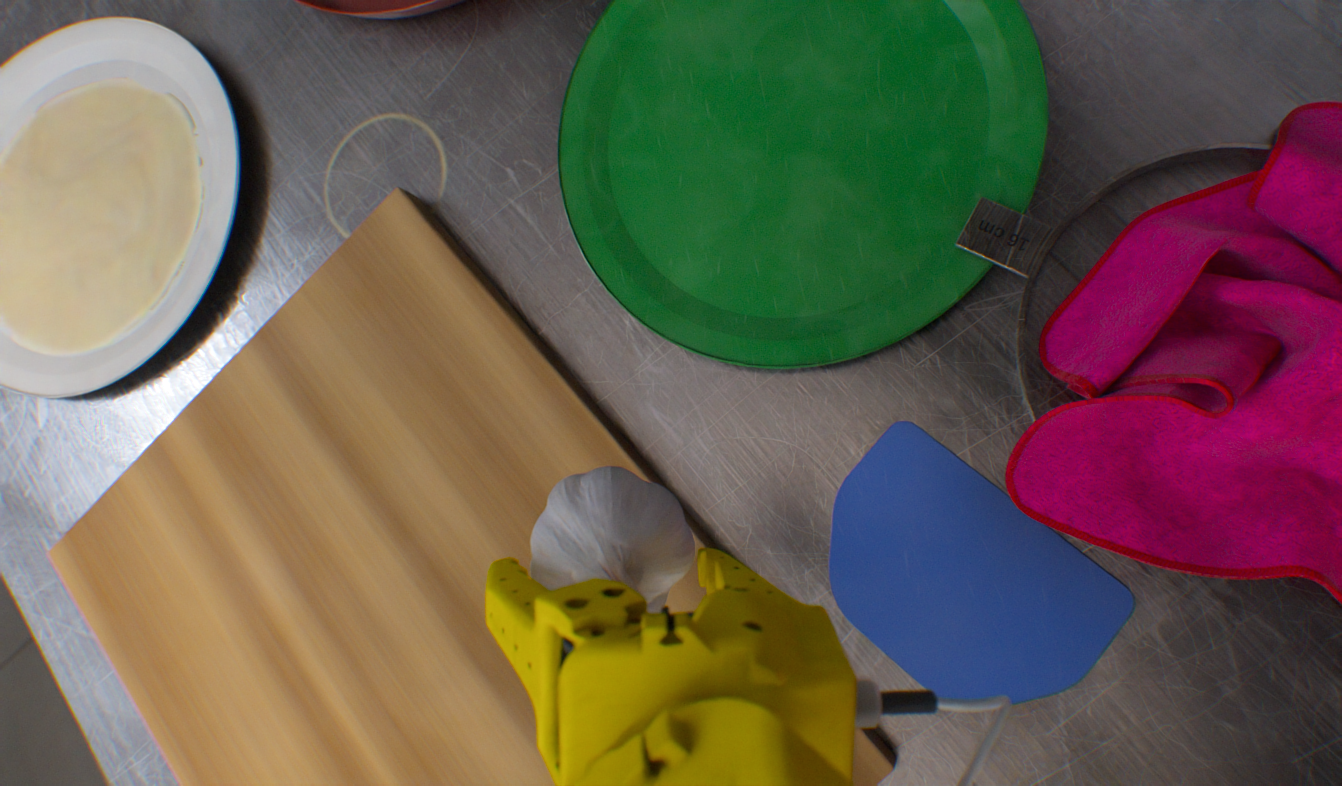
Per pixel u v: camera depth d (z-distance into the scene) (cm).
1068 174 42.0
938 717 40.0
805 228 44.3
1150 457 39.1
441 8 51.4
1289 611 37.1
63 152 57.4
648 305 45.1
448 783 43.4
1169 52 41.6
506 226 49.1
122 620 49.6
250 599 47.7
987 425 41.2
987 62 43.0
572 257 47.8
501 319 46.3
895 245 43.0
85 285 55.3
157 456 50.5
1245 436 36.7
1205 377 34.8
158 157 55.3
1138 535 37.3
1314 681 36.5
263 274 52.7
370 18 52.6
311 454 48.0
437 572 45.2
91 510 51.2
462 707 43.8
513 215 49.1
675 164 46.5
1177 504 38.2
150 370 53.8
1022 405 41.0
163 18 57.7
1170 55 41.6
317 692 45.9
